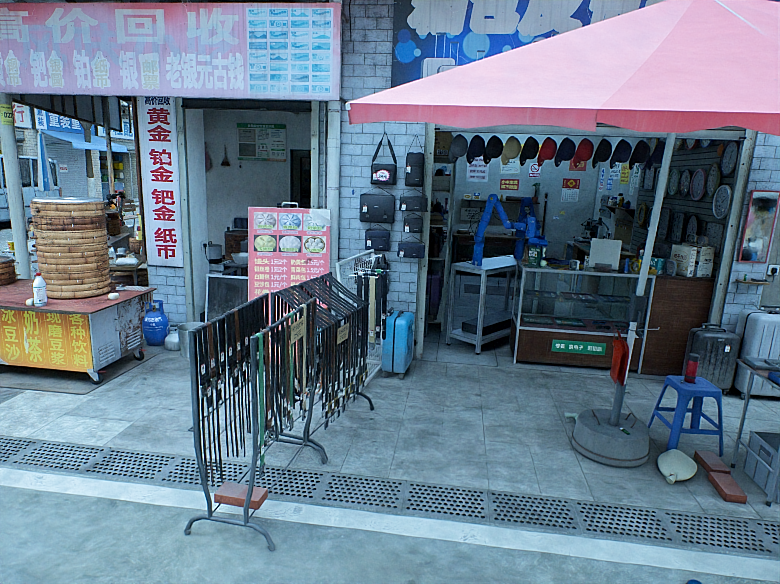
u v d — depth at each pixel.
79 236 4.179
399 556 2.507
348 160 4.844
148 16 4.406
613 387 4.686
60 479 3.005
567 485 3.148
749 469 3.330
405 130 4.717
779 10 2.353
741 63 1.832
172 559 2.430
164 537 2.572
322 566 2.424
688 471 3.220
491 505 2.927
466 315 6.922
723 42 2.034
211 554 2.471
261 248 4.751
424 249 4.863
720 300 4.698
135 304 4.684
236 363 2.755
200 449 2.530
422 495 2.993
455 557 2.515
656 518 2.871
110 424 3.662
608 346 5.027
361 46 4.609
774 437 3.324
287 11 4.250
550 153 4.770
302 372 3.022
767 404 4.449
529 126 4.602
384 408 4.083
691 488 3.169
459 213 9.916
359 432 3.690
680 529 2.787
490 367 5.057
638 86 1.694
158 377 4.503
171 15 4.379
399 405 4.147
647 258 3.102
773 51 1.890
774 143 4.346
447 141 5.763
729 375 4.550
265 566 2.410
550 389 4.583
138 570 2.356
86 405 3.932
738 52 1.926
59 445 3.381
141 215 5.206
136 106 5.087
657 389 4.680
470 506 2.915
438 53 4.501
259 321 3.002
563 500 2.999
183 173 5.027
